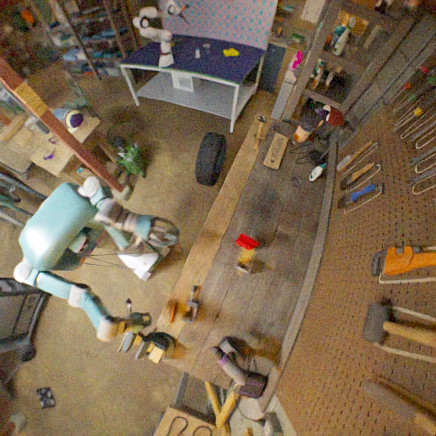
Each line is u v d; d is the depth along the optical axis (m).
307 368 0.490
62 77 3.182
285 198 1.014
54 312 1.495
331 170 1.019
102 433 1.067
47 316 1.471
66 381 1.239
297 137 1.142
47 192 2.011
